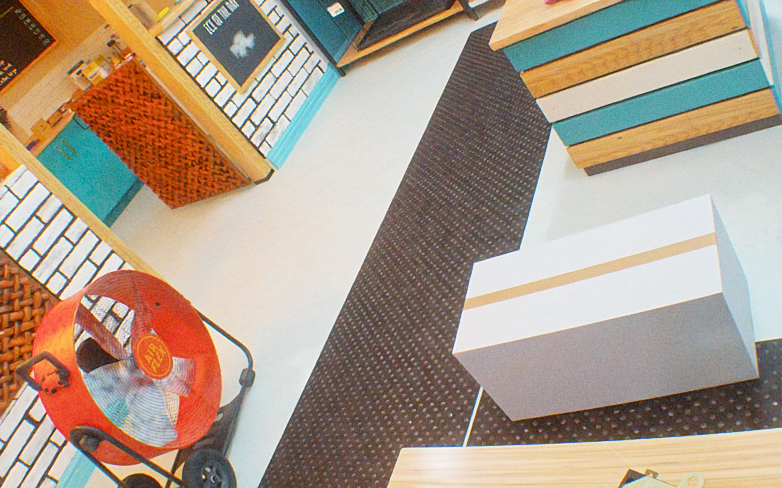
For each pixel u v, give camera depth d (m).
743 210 1.753
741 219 1.736
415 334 2.227
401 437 1.923
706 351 1.367
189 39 3.813
